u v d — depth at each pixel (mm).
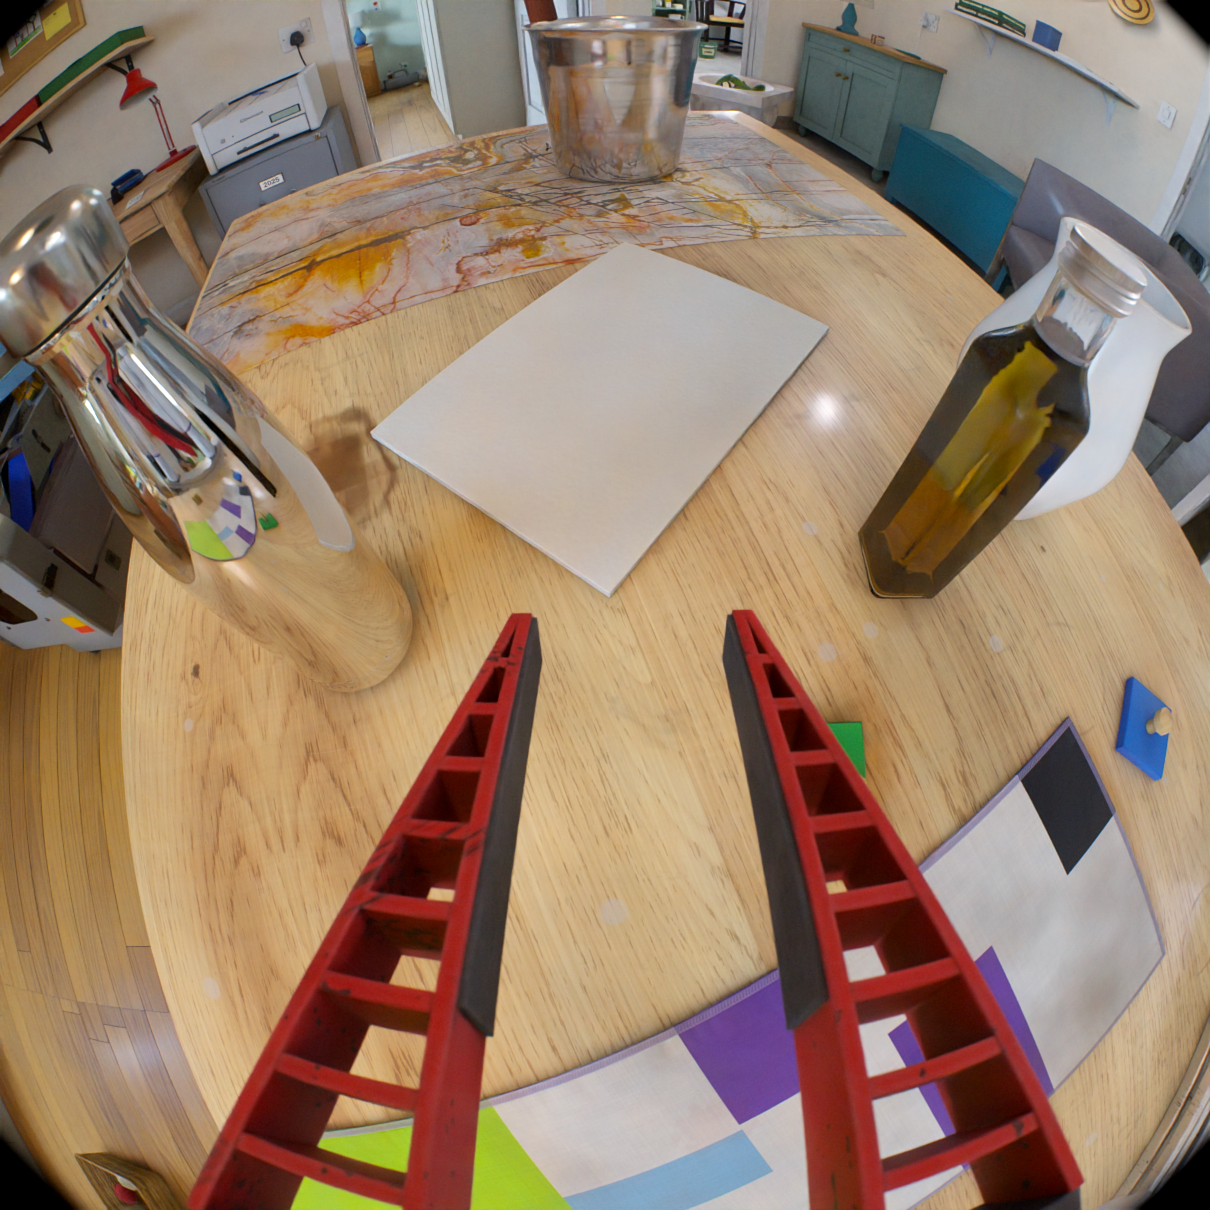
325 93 1213
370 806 245
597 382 352
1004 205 1418
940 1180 129
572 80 388
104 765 954
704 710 265
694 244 447
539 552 305
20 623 709
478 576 299
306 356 394
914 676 268
